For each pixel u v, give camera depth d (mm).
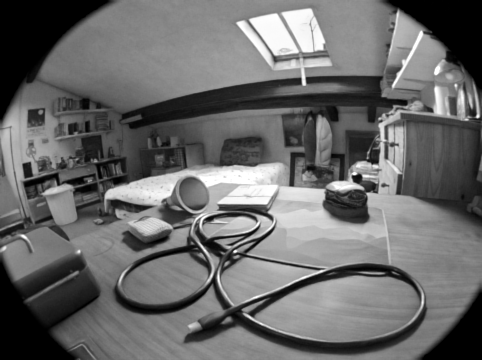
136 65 1961
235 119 3412
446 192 483
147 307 186
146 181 2588
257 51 1699
